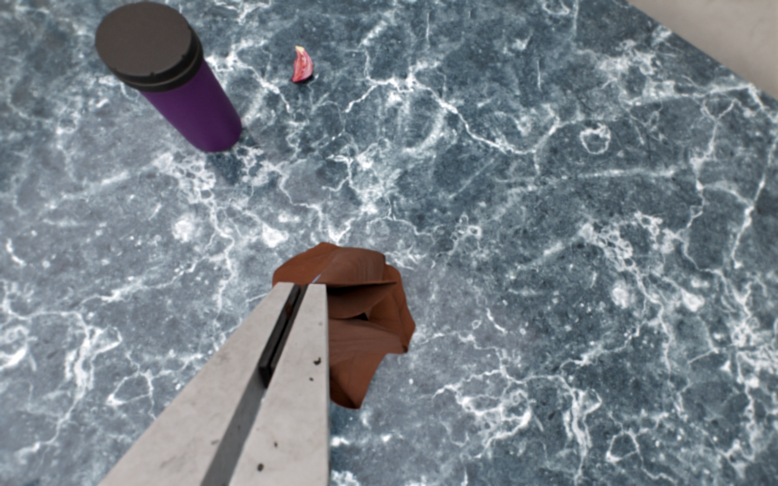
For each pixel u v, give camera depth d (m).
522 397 0.363
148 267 0.352
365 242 0.383
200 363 0.336
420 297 0.376
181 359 0.335
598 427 0.364
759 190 0.461
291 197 0.386
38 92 0.382
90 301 0.338
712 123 0.479
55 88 0.385
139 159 0.377
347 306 0.143
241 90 0.410
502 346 0.373
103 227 0.356
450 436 0.346
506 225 0.408
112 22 0.259
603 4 0.509
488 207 0.410
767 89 0.532
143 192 0.369
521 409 0.360
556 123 0.450
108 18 0.259
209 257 0.361
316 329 0.084
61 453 0.307
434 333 0.368
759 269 0.432
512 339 0.376
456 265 0.389
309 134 0.407
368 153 0.410
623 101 0.471
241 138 0.396
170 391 0.328
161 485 0.052
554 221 0.416
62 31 0.403
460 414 0.352
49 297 0.335
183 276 0.353
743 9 0.476
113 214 0.360
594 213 0.425
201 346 0.340
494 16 0.481
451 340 0.369
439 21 0.468
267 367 0.075
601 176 0.438
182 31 0.264
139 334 0.336
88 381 0.322
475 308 0.380
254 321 0.085
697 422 0.377
